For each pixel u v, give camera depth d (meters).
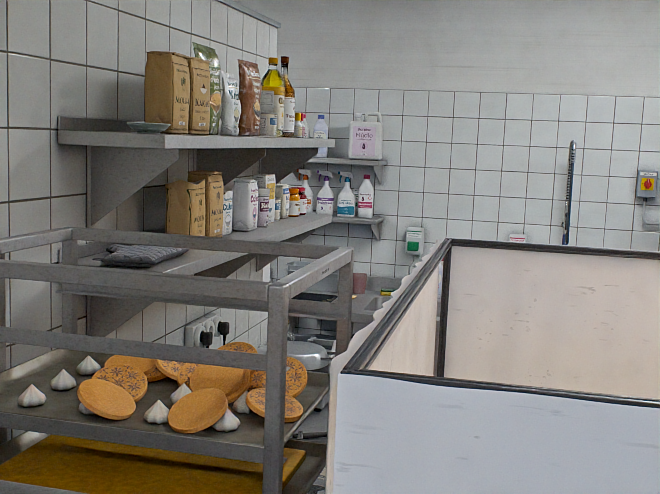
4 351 1.549
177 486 1.411
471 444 0.935
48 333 1.279
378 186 4.999
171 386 1.553
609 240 4.719
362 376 0.963
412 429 0.950
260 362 1.201
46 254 1.827
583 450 0.909
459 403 0.931
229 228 2.508
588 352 2.344
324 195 4.892
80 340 1.267
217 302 1.648
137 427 1.333
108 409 1.349
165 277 1.193
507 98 4.758
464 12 4.763
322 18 4.962
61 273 1.233
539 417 0.919
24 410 1.390
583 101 4.662
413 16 4.834
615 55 4.598
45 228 1.816
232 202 2.614
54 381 1.502
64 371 1.512
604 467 0.905
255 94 2.645
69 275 1.230
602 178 4.688
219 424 1.326
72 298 1.730
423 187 4.936
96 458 1.516
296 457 1.560
